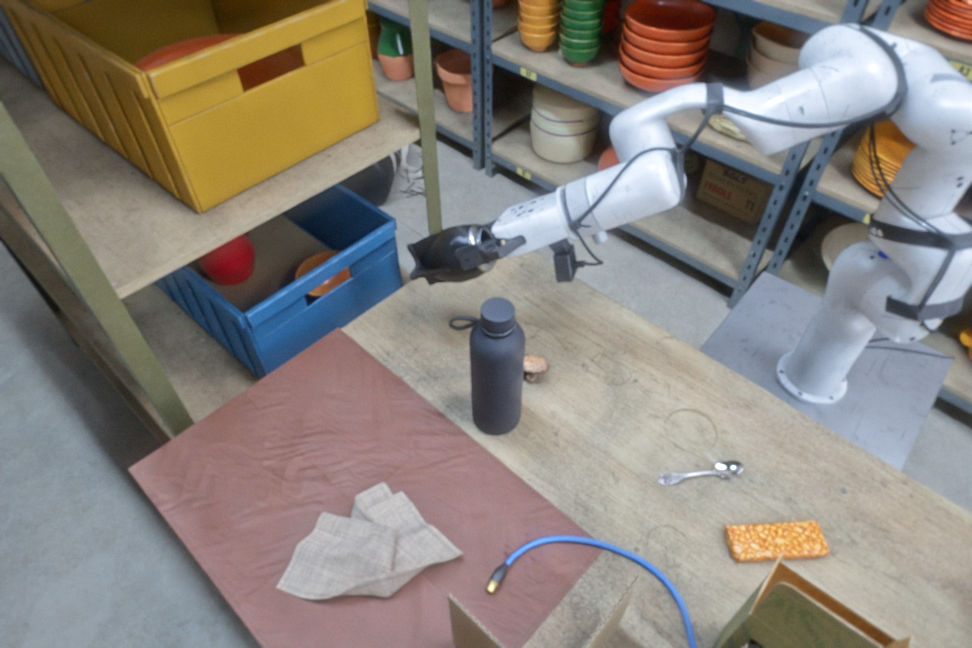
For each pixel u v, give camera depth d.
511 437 0.930
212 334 1.364
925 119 0.780
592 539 0.818
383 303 1.114
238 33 1.298
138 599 1.577
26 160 0.696
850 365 1.132
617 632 0.749
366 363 1.023
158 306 1.448
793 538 0.809
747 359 1.260
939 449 1.847
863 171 1.737
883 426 1.154
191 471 0.895
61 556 1.652
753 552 0.797
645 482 0.880
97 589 1.595
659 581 0.789
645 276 2.343
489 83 2.459
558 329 1.071
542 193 2.687
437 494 0.869
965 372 1.861
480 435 0.932
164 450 0.918
